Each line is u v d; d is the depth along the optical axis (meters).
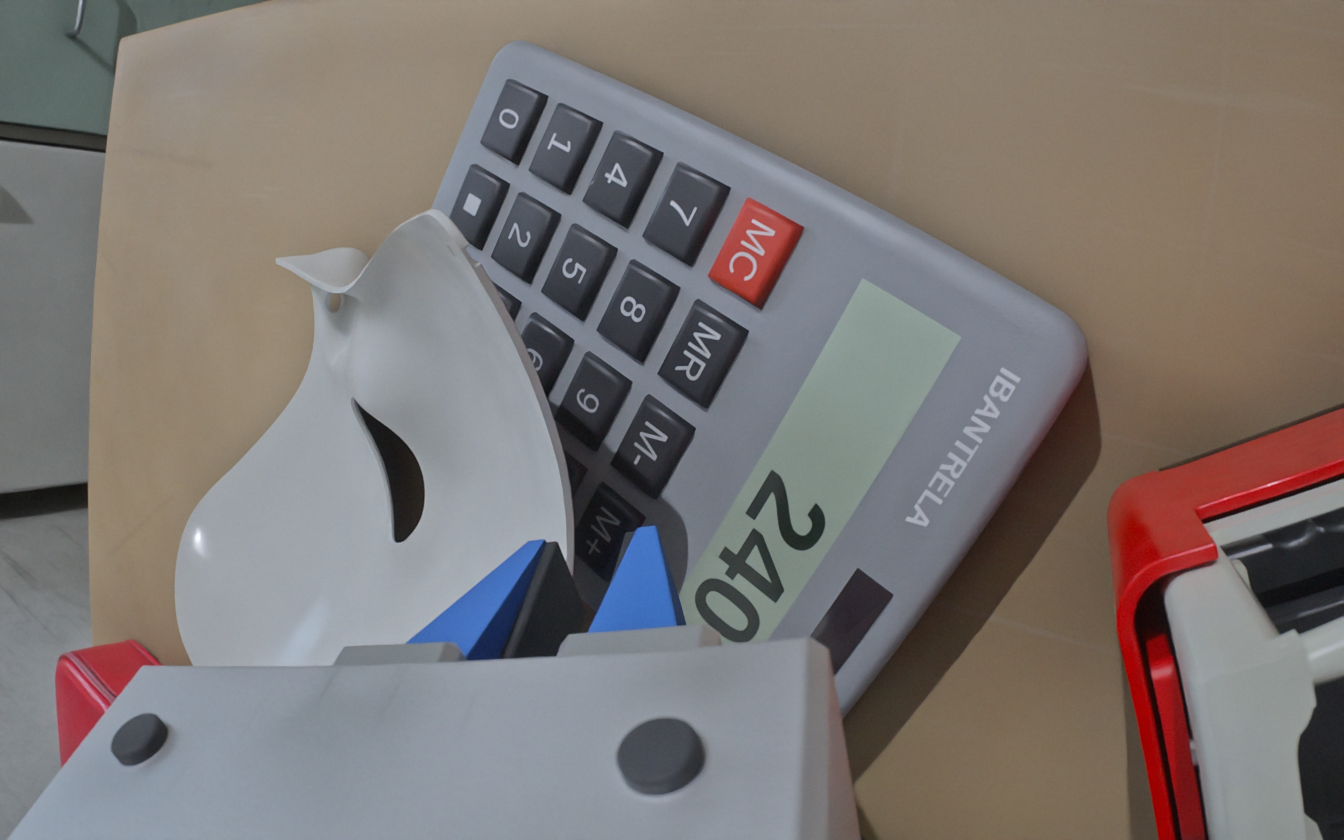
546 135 0.179
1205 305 0.121
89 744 0.079
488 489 0.188
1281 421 0.114
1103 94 0.128
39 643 0.796
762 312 0.153
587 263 0.174
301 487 0.255
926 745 0.155
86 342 1.136
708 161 0.158
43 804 0.072
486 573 0.184
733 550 0.158
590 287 0.174
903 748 0.157
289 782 0.066
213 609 0.251
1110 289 0.131
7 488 1.075
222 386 0.285
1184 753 0.071
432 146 0.220
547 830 0.055
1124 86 0.125
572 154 0.175
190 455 0.301
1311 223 0.108
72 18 1.001
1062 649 0.139
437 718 0.068
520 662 0.071
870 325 0.140
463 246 0.120
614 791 0.056
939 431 0.133
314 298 0.241
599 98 0.173
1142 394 0.129
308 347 0.255
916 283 0.135
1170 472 0.114
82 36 1.020
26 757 0.611
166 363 0.307
